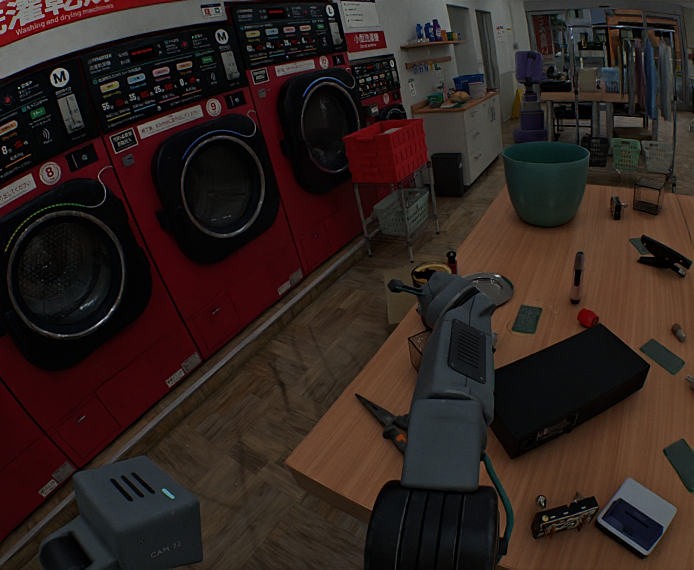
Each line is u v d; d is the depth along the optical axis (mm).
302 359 2086
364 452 643
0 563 900
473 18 4699
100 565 148
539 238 1144
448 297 490
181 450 1652
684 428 486
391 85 3133
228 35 1799
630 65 2476
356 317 2320
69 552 150
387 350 865
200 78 1731
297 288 2566
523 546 431
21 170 1139
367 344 2085
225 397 1931
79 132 1311
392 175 2421
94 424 1524
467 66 5177
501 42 5879
